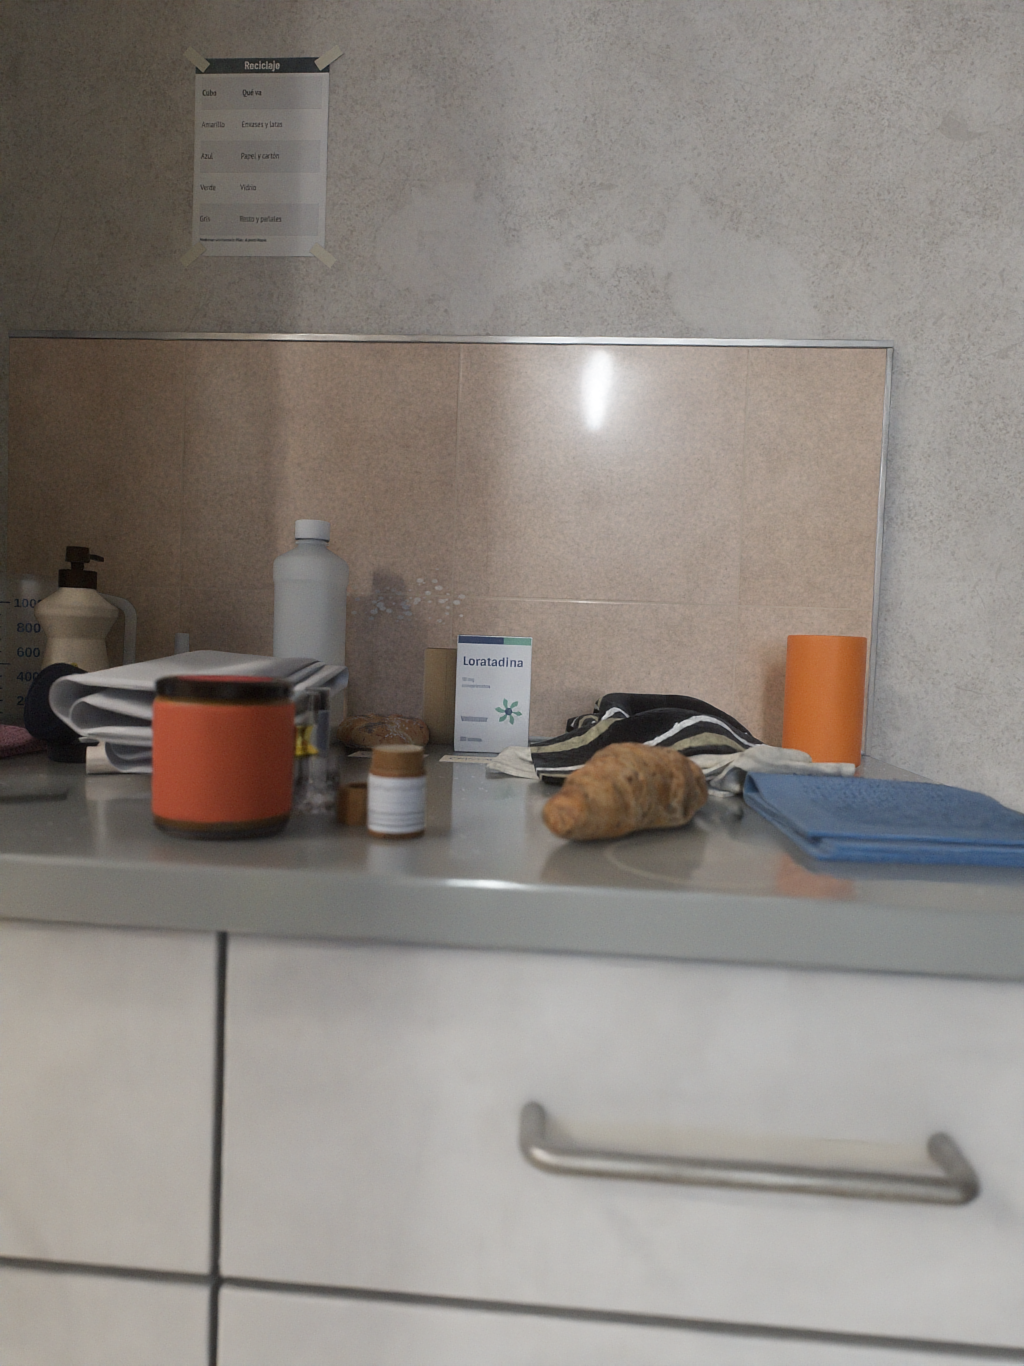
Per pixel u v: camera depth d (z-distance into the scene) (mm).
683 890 370
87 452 946
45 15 944
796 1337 390
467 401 914
